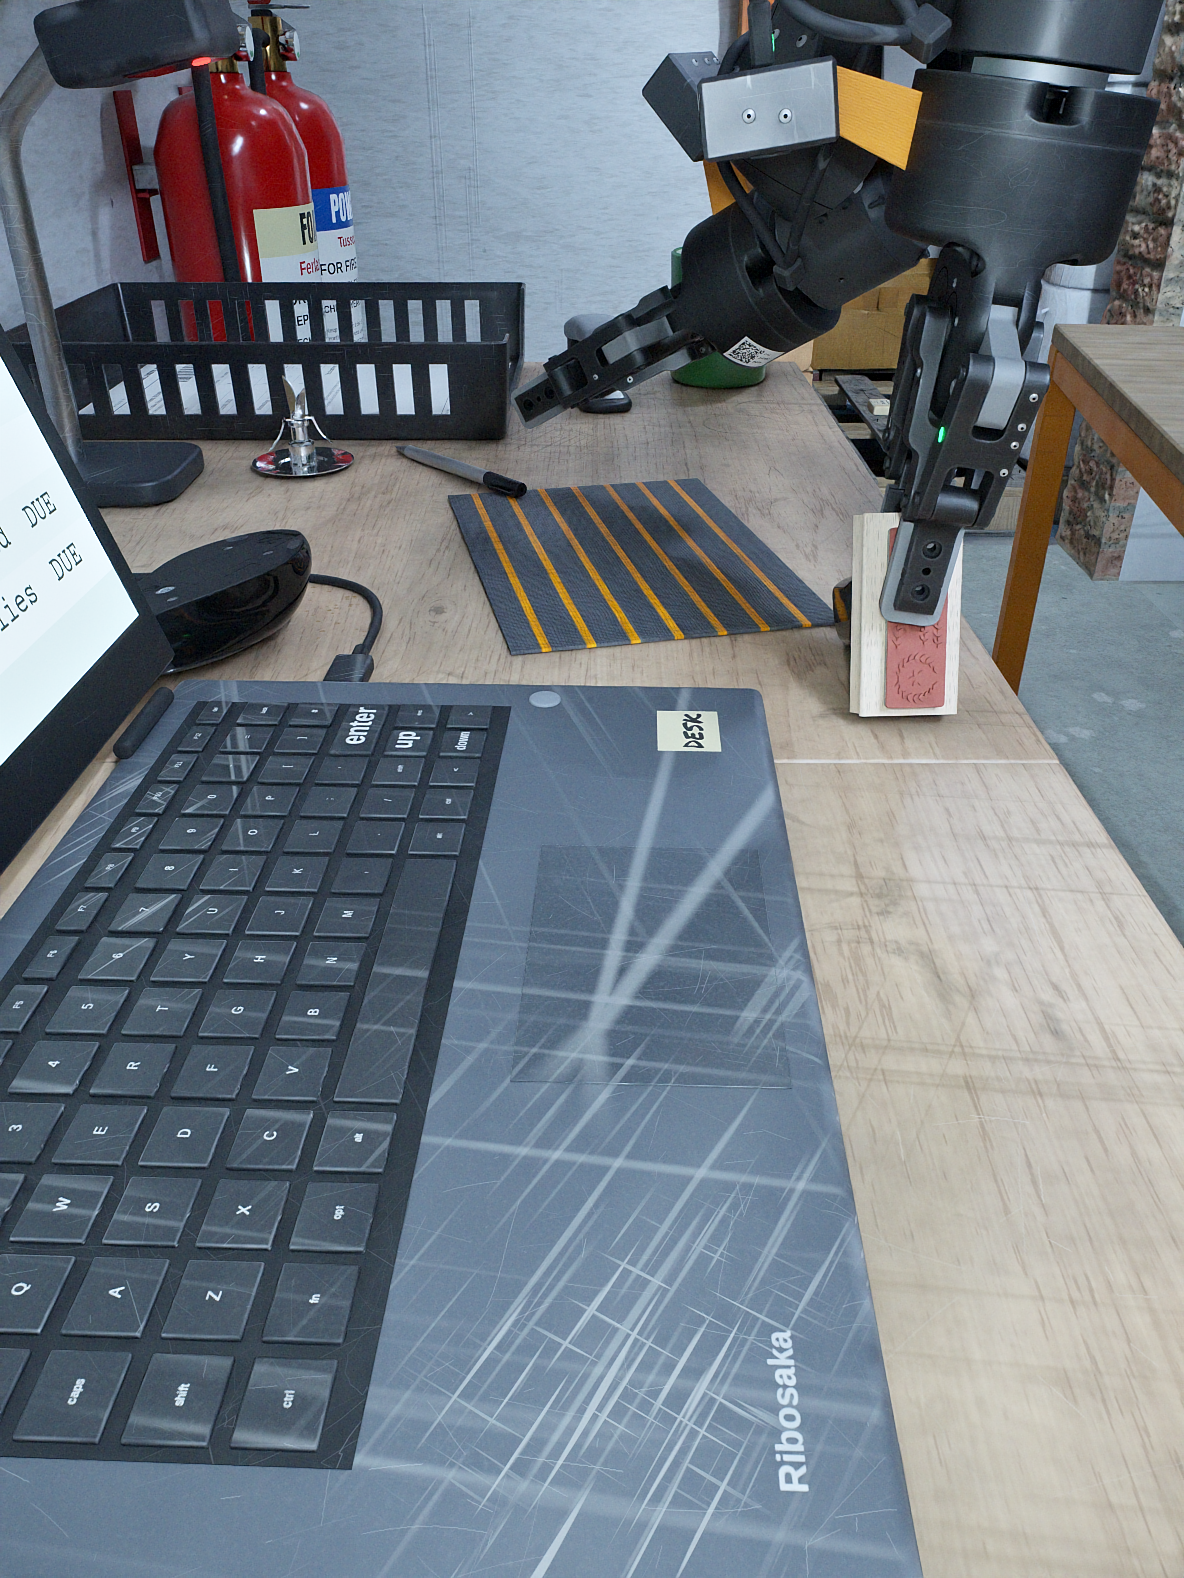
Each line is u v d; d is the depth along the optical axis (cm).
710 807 38.6
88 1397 21.3
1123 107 34.9
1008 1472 22.0
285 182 108.9
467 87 213.3
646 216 224.1
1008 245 36.6
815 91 36.4
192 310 113.3
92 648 40.8
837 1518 19.8
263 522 67.7
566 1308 23.1
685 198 222.5
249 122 105.7
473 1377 21.9
